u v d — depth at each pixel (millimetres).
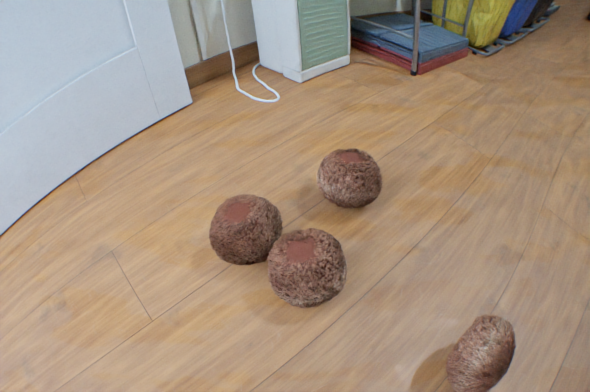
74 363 488
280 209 639
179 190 700
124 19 611
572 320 415
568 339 398
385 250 562
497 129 756
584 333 399
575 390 352
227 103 894
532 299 459
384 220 600
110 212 687
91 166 802
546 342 405
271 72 990
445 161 682
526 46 1252
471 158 684
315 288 450
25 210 725
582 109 827
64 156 732
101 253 622
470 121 777
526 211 576
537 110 834
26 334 524
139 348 500
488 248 537
